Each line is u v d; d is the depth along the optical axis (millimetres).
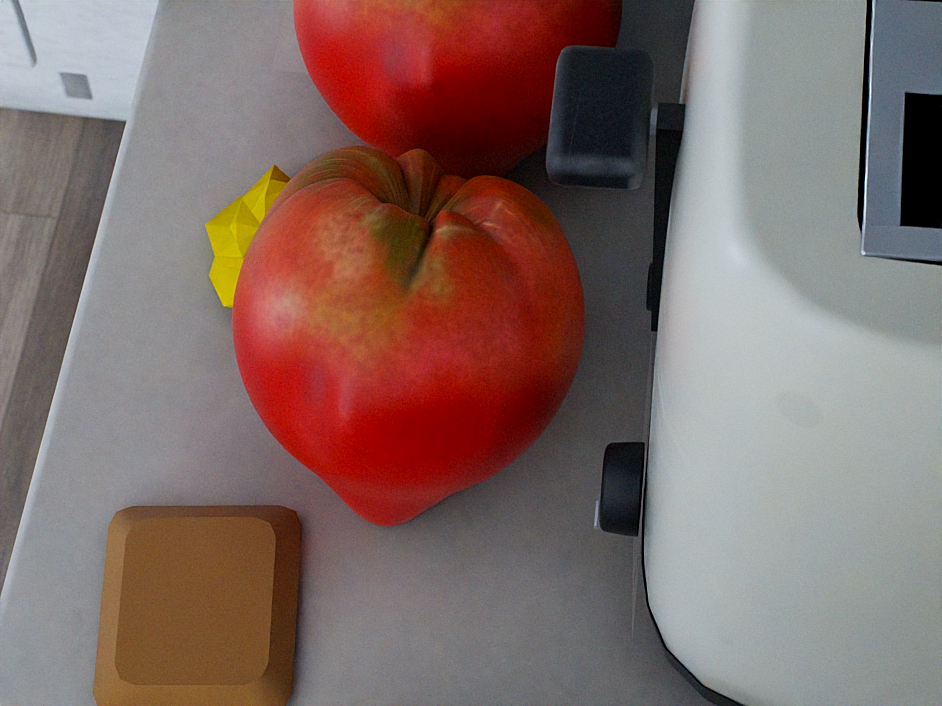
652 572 671
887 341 528
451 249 660
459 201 692
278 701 694
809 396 543
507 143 731
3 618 712
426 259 659
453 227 665
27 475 1760
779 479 572
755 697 669
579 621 707
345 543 720
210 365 747
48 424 740
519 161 753
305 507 725
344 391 660
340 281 659
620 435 733
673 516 626
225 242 754
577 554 717
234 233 753
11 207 1860
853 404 540
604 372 743
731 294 543
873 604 607
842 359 533
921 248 535
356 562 717
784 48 560
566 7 714
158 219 770
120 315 755
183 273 761
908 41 559
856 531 579
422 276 657
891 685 642
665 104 591
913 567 588
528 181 773
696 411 576
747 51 561
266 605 703
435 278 657
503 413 671
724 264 544
